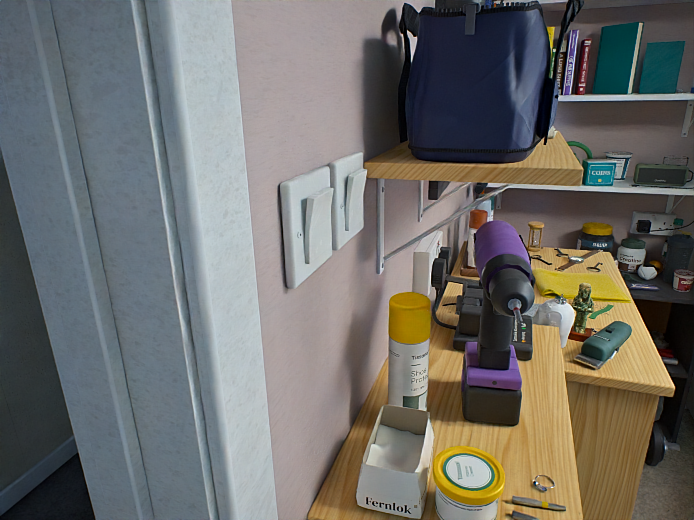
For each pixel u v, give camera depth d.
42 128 0.241
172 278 0.261
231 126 0.274
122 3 0.218
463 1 0.772
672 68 1.682
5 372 1.649
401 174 0.548
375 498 0.485
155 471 0.320
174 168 0.245
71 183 0.249
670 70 1.686
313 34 0.401
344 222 0.488
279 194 0.370
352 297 0.570
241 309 0.303
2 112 0.262
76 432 0.335
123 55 0.226
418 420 0.567
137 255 0.264
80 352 0.287
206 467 0.308
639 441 0.889
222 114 0.265
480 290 0.846
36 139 0.245
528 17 0.477
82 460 0.354
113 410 0.295
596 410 0.897
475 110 0.514
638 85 1.855
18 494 1.718
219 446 0.301
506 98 0.499
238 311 0.300
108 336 0.282
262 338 0.365
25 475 1.739
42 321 1.763
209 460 0.310
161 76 0.230
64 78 0.240
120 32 0.223
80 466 1.876
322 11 0.414
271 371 0.385
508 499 0.501
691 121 1.782
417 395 0.579
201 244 0.259
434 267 0.916
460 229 1.675
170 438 0.304
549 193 2.084
